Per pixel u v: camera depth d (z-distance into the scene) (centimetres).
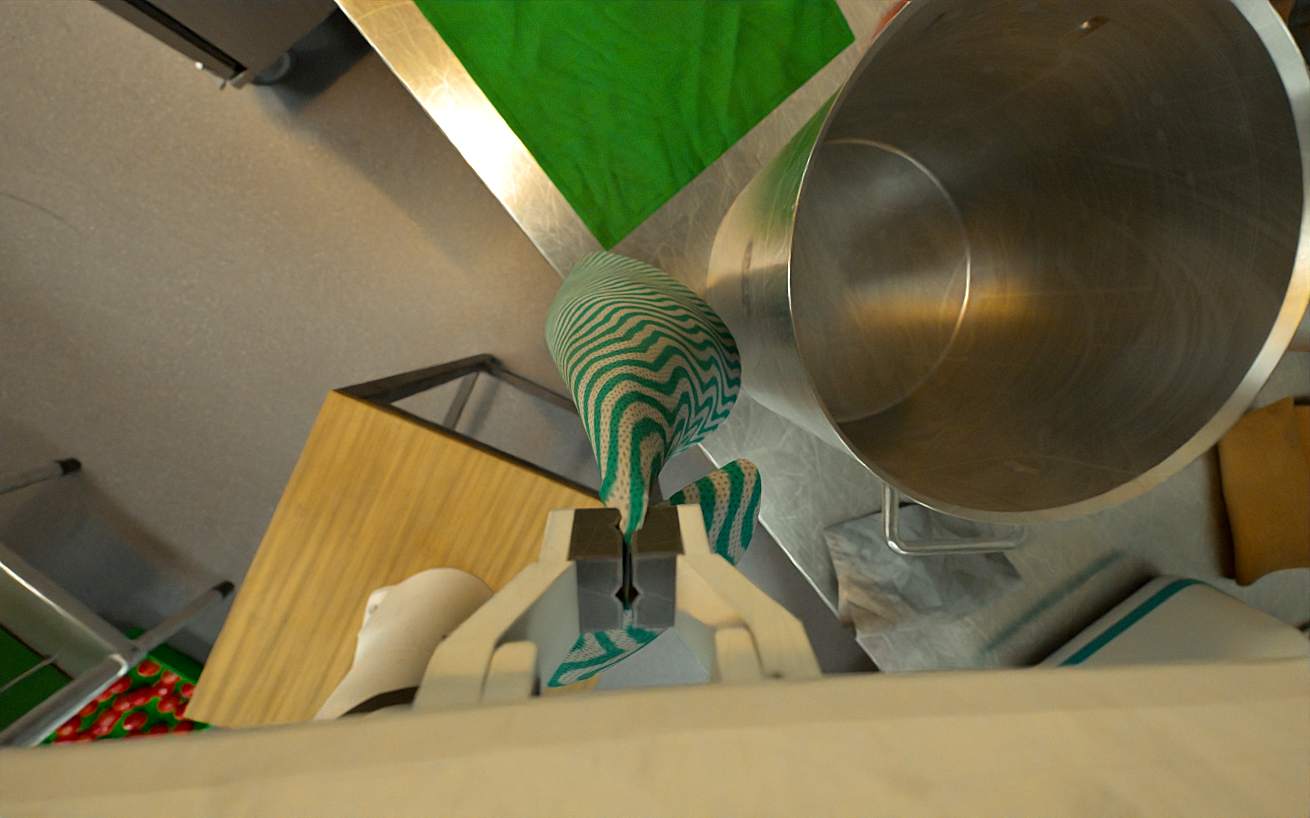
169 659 136.8
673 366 18.5
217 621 140.0
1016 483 33.1
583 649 13.0
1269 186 28.9
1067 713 5.8
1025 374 42.8
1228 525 62.3
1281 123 27.4
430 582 66.7
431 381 90.0
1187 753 5.5
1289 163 27.8
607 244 48.0
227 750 5.3
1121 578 62.0
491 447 70.3
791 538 56.2
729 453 53.5
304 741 5.4
